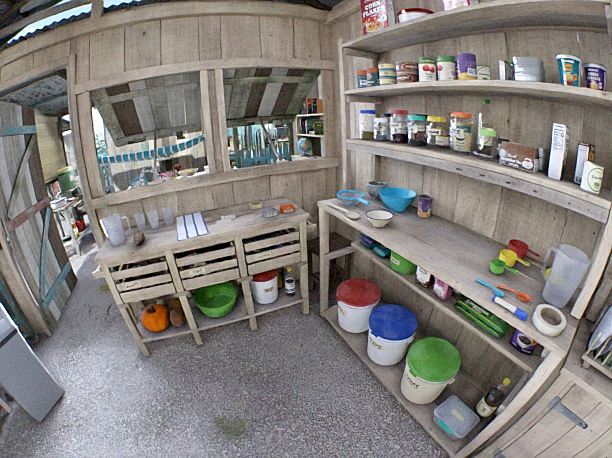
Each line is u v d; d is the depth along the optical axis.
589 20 0.250
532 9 0.387
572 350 0.408
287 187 2.062
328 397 1.251
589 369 0.316
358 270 2.175
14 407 0.704
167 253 1.378
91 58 1.138
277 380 1.388
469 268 0.805
